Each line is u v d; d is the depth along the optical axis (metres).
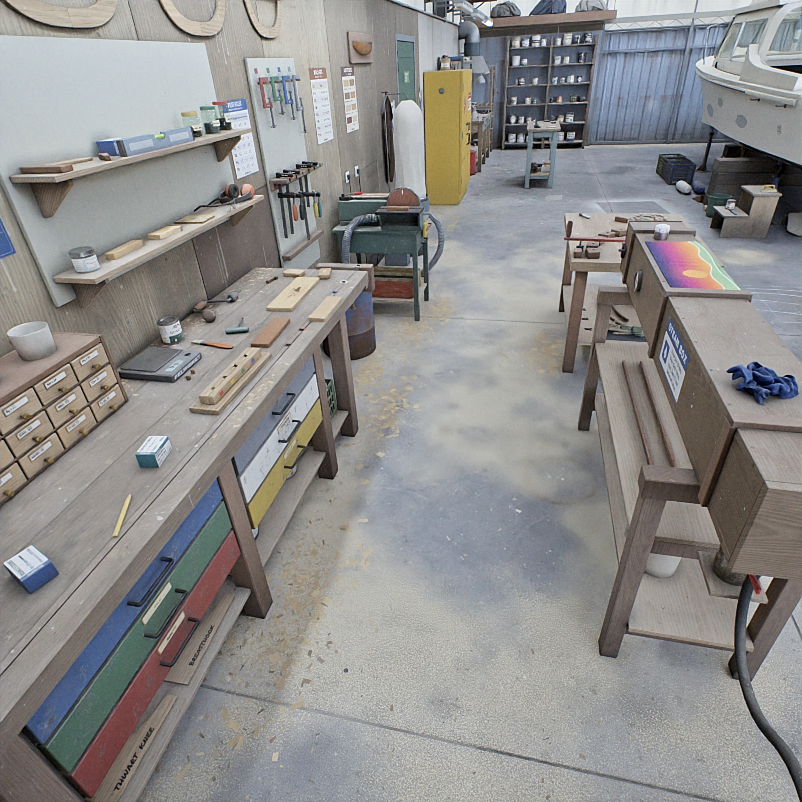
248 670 1.901
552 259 5.594
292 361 2.050
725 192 6.956
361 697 1.802
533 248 5.946
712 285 1.889
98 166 1.696
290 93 3.238
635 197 7.801
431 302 4.744
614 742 1.648
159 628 1.426
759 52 6.548
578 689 1.791
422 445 2.974
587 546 2.309
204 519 1.597
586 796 1.531
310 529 2.470
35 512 1.394
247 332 2.299
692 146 11.623
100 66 1.875
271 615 2.089
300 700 1.802
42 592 1.173
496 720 1.719
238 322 2.396
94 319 1.968
